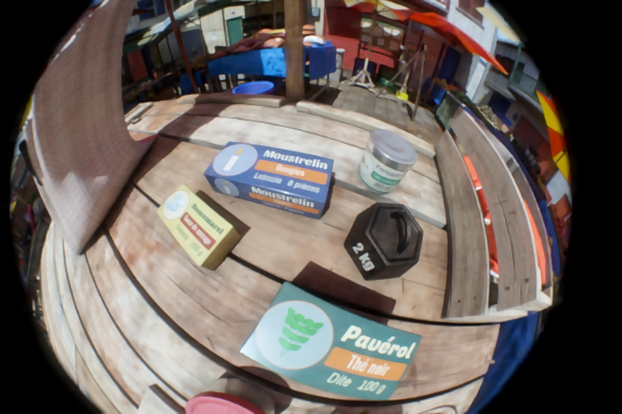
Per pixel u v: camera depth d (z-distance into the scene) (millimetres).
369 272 159
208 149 300
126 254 174
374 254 148
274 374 111
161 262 176
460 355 71
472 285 96
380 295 158
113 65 99
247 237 202
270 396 91
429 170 277
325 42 1332
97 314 94
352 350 75
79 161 113
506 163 147
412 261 134
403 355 65
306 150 291
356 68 2604
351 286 168
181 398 65
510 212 63
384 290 161
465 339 85
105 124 156
